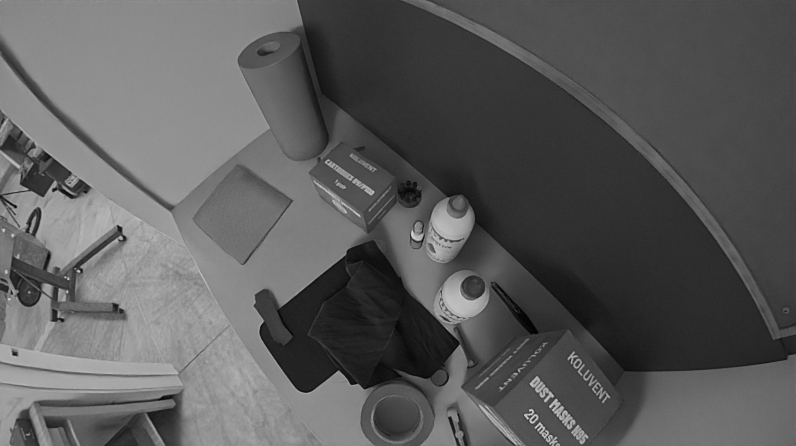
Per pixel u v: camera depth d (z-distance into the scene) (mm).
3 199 1290
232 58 460
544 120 288
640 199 247
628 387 418
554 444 268
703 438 186
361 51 448
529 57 233
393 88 465
